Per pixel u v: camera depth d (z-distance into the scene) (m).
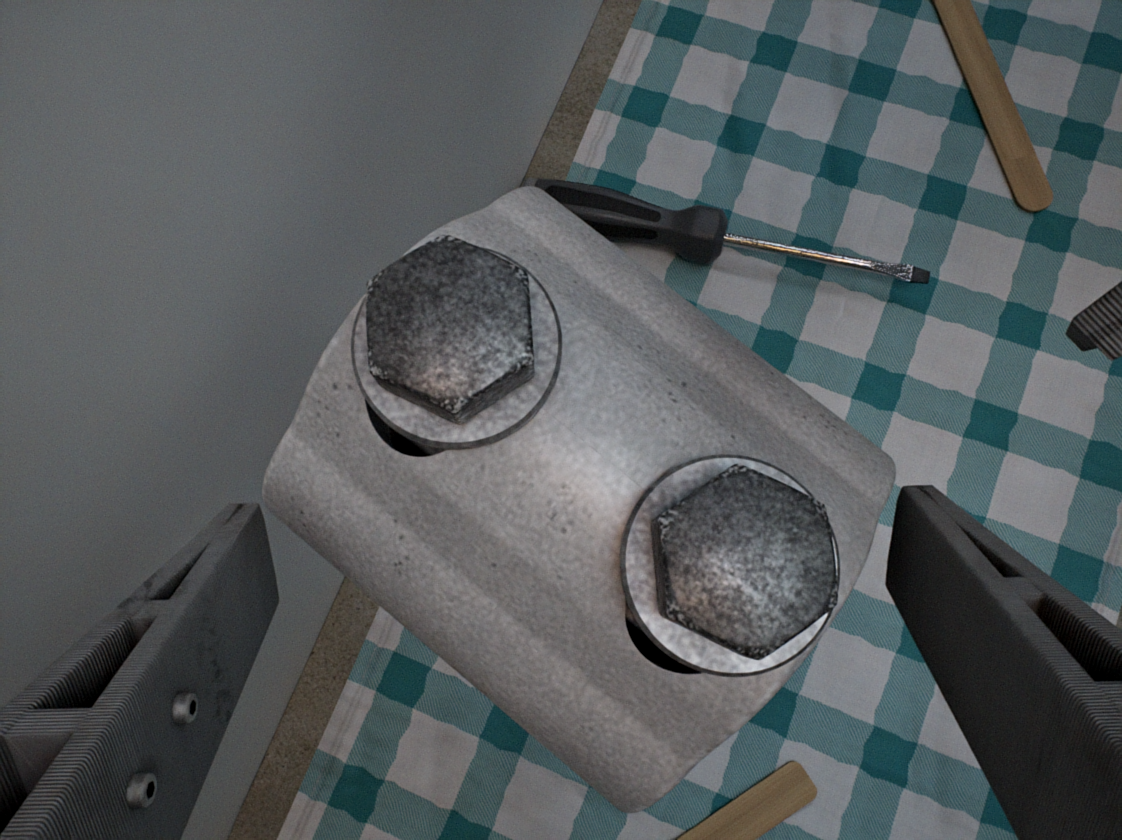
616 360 0.098
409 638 0.414
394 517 0.101
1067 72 0.456
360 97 0.278
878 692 0.391
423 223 0.362
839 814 0.381
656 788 0.098
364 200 0.305
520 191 0.113
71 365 0.199
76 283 0.192
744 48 0.475
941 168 0.449
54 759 0.067
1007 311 0.428
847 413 0.423
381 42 0.278
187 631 0.085
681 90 0.472
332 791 0.400
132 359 0.219
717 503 0.081
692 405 0.098
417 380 0.083
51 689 0.075
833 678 0.394
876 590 0.402
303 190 0.266
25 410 0.191
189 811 0.085
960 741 0.384
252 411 0.284
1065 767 0.072
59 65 0.168
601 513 0.091
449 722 0.404
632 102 0.473
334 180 0.281
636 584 0.088
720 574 0.080
